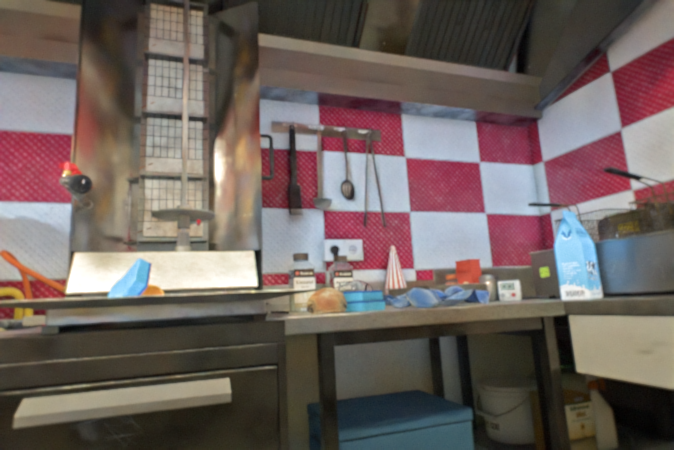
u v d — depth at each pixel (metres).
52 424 0.641
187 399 0.676
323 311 1.040
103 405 0.642
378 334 1.038
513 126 2.160
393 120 1.935
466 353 1.785
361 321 0.998
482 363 1.854
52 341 0.662
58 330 0.694
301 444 1.551
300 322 0.952
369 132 1.823
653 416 1.578
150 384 0.692
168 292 1.006
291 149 1.693
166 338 0.715
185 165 1.128
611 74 1.762
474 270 1.653
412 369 1.745
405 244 1.835
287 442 0.745
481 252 1.953
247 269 1.046
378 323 1.011
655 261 1.132
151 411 0.686
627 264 1.204
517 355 1.919
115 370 0.682
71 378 0.661
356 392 1.652
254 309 0.838
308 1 1.622
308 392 1.594
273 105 1.760
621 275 1.220
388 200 1.849
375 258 1.777
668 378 0.944
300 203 1.656
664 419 1.503
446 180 1.966
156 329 0.712
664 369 0.952
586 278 1.221
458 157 2.013
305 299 1.392
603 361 1.091
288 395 1.569
